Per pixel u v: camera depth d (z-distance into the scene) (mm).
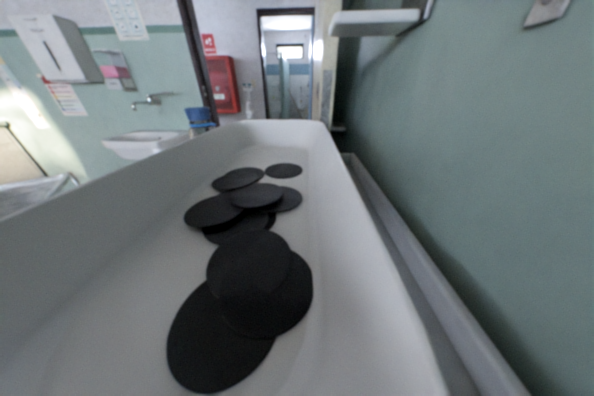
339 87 1055
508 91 166
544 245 140
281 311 124
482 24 193
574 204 124
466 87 210
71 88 1335
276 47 5558
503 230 169
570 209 126
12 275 112
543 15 138
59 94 1361
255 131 490
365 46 590
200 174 295
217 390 92
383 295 80
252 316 120
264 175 327
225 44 2688
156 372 99
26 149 1623
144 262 163
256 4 2444
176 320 120
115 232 167
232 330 115
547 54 140
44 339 111
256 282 141
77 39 1143
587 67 120
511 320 161
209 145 342
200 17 2545
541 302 141
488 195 183
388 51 419
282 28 5134
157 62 1223
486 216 185
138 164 206
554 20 136
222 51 2734
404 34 350
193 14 1155
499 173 173
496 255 174
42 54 1126
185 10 1097
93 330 117
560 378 130
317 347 105
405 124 339
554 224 134
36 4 1099
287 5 2433
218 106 3141
